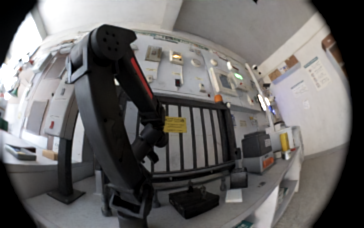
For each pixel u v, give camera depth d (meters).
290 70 1.139
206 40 1.670
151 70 0.738
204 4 0.989
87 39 0.065
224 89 0.873
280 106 1.632
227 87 0.963
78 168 0.323
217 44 1.781
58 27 0.616
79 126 0.422
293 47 0.943
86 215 0.099
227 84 0.985
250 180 0.323
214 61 1.028
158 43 0.911
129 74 0.176
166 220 0.160
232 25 1.289
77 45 0.069
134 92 0.218
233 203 0.194
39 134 0.266
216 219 0.142
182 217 0.172
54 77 0.414
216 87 0.882
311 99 0.782
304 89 0.939
